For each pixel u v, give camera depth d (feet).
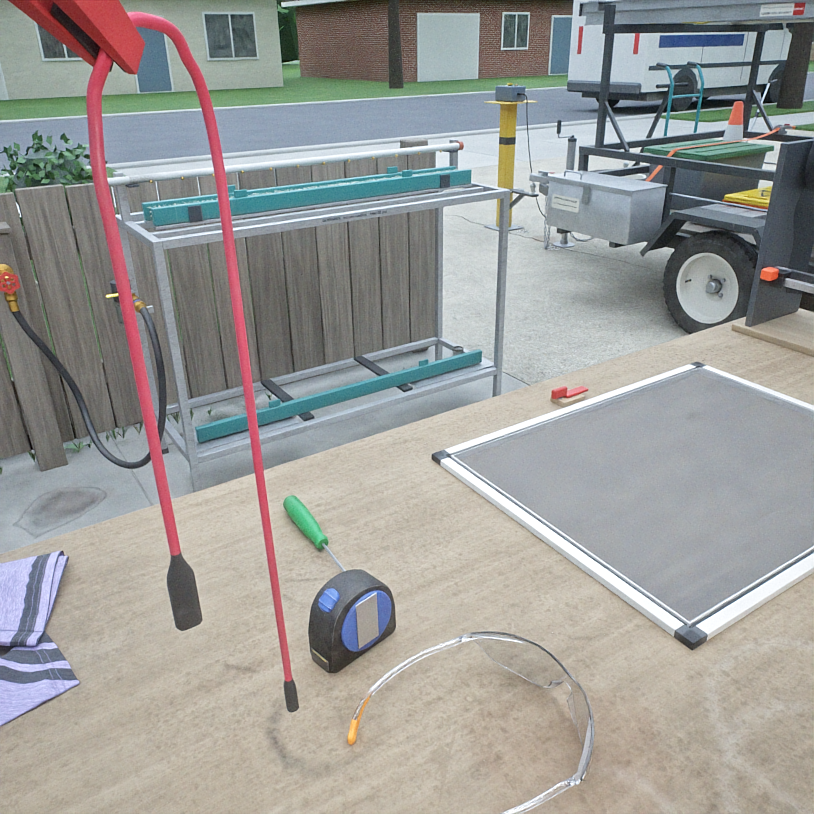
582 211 12.486
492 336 11.972
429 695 1.881
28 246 7.791
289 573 2.324
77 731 1.800
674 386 3.485
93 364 8.559
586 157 13.295
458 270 15.452
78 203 7.850
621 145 13.664
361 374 10.683
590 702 1.853
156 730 1.798
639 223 11.869
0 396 8.129
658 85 18.065
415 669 1.960
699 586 2.219
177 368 6.999
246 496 2.724
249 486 2.786
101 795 1.644
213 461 8.515
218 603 2.204
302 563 2.368
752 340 4.040
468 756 1.719
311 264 9.636
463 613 2.149
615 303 13.364
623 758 1.708
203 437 7.648
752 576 2.239
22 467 8.462
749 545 2.415
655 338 11.777
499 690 1.892
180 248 8.621
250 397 1.281
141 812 1.606
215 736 1.780
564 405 3.330
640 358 3.839
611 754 1.718
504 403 3.388
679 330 12.081
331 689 1.904
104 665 1.990
